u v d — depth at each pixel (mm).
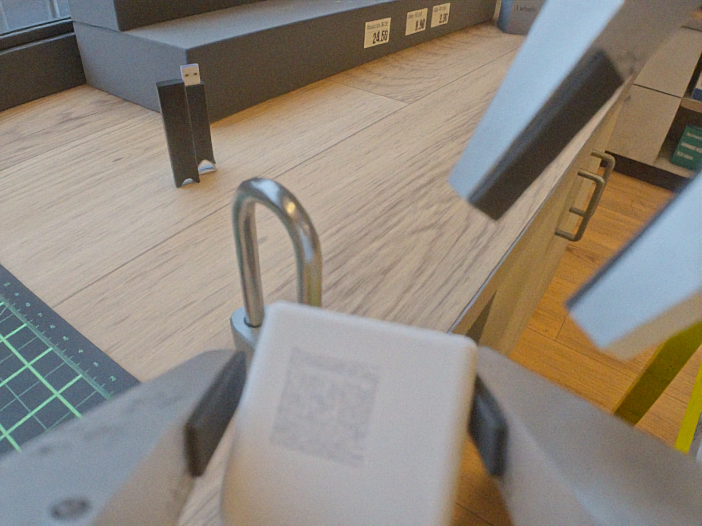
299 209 124
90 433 56
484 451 68
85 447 52
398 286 255
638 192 1673
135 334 219
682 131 1815
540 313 1154
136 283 246
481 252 282
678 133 1828
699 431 214
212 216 298
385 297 248
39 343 206
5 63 411
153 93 414
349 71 543
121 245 271
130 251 267
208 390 76
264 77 440
